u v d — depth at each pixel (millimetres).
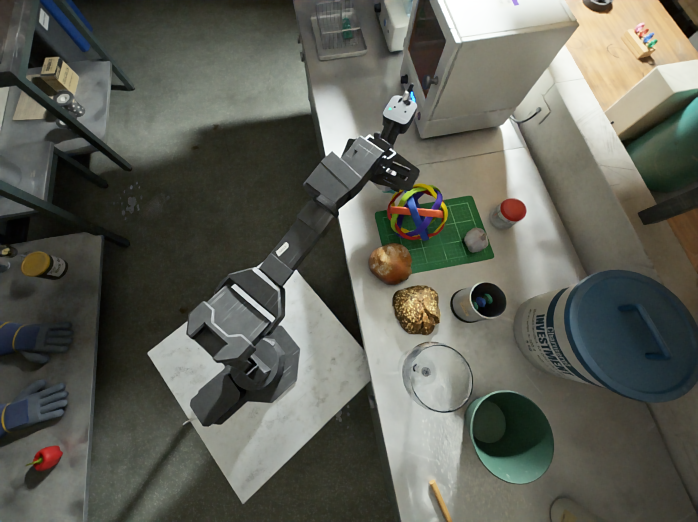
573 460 555
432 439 566
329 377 751
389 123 461
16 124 1633
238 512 1268
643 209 572
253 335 372
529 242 690
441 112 685
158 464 1324
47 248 1430
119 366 1451
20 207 1298
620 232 584
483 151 767
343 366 759
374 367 606
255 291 387
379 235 696
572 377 514
